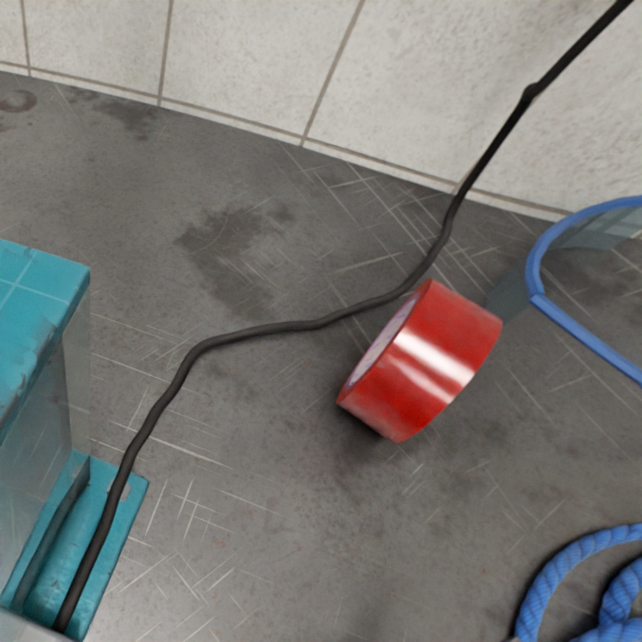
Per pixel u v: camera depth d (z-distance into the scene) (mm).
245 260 374
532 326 348
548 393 325
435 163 404
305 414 321
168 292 362
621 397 323
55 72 483
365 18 342
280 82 403
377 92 378
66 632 257
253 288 363
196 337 345
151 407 324
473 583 274
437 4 322
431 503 294
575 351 339
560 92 337
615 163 359
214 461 309
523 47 325
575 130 350
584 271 369
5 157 428
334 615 269
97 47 442
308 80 392
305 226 389
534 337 344
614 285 363
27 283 98
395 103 379
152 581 280
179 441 314
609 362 294
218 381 331
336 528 290
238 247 380
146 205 399
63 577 269
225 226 389
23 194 407
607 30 309
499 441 310
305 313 353
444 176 410
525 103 303
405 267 372
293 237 384
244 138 436
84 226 390
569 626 264
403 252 379
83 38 439
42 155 427
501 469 302
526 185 390
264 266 372
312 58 377
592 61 321
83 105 459
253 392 328
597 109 338
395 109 383
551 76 288
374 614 269
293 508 295
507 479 300
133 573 282
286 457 309
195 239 383
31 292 97
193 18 387
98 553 257
